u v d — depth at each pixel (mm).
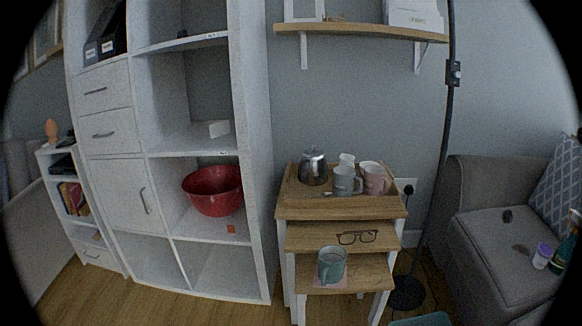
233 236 956
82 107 743
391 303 1015
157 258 1297
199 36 631
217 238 944
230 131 956
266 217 1025
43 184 979
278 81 1061
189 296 1112
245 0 634
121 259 1146
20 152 902
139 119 753
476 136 1066
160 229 945
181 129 1038
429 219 878
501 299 510
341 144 1158
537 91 894
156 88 838
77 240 1101
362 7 889
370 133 1124
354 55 985
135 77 703
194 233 970
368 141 1140
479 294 618
